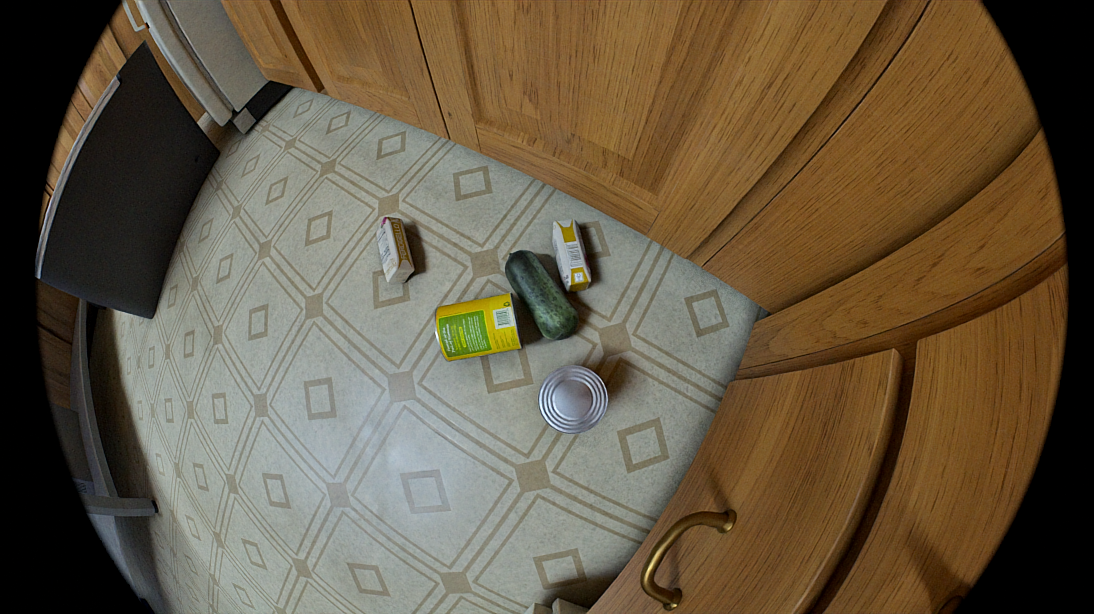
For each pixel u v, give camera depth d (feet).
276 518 1.058
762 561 0.373
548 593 1.069
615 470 1.298
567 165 1.085
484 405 1.385
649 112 0.715
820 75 0.361
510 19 0.638
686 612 0.419
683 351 1.487
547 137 1.040
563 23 0.592
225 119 1.666
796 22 0.308
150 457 0.890
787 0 0.283
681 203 0.929
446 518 1.193
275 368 1.372
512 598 1.051
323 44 1.035
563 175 1.149
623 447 1.335
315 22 0.870
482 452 1.313
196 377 1.275
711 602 0.390
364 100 1.362
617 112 0.770
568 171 1.112
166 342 1.317
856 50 0.263
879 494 0.261
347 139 1.923
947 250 0.290
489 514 1.213
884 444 0.302
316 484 1.181
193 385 1.251
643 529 1.195
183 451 1.048
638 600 0.590
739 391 0.910
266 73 1.610
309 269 1.578
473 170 1.807
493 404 1.389
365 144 1.897
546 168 1.166
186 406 1.184
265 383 1.336
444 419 1.355
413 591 1.022
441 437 1.327
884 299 0.485
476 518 1.203
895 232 0.510
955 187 0.270
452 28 0.729
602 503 1.244
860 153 0.458
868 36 0.242
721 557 0.484
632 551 1.154
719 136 0.648
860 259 0.670
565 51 0.668
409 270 1.484
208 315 1.438
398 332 1.481
